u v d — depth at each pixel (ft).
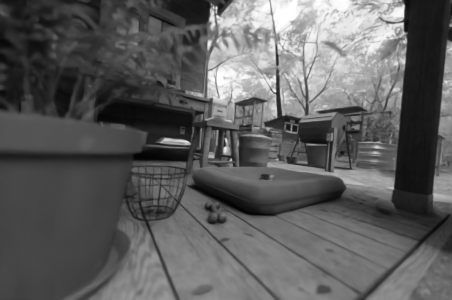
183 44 8.849
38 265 0.737
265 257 1.319
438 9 2.702
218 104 4.825
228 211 2.243
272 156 12.133
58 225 0.756
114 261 1.120
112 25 1.018
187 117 9.155
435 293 1.089
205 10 9.378
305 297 0.981
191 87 9.186
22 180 0.655
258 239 1.575
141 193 2.645
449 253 1.591
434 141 2.751
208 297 0.933
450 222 2.424
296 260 1.311
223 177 2.654
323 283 1.098
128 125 7.737
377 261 1.377
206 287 0.987
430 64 2.740
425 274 1.267
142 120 8.073
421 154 2.768
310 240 1.629
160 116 8.435
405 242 1.735
